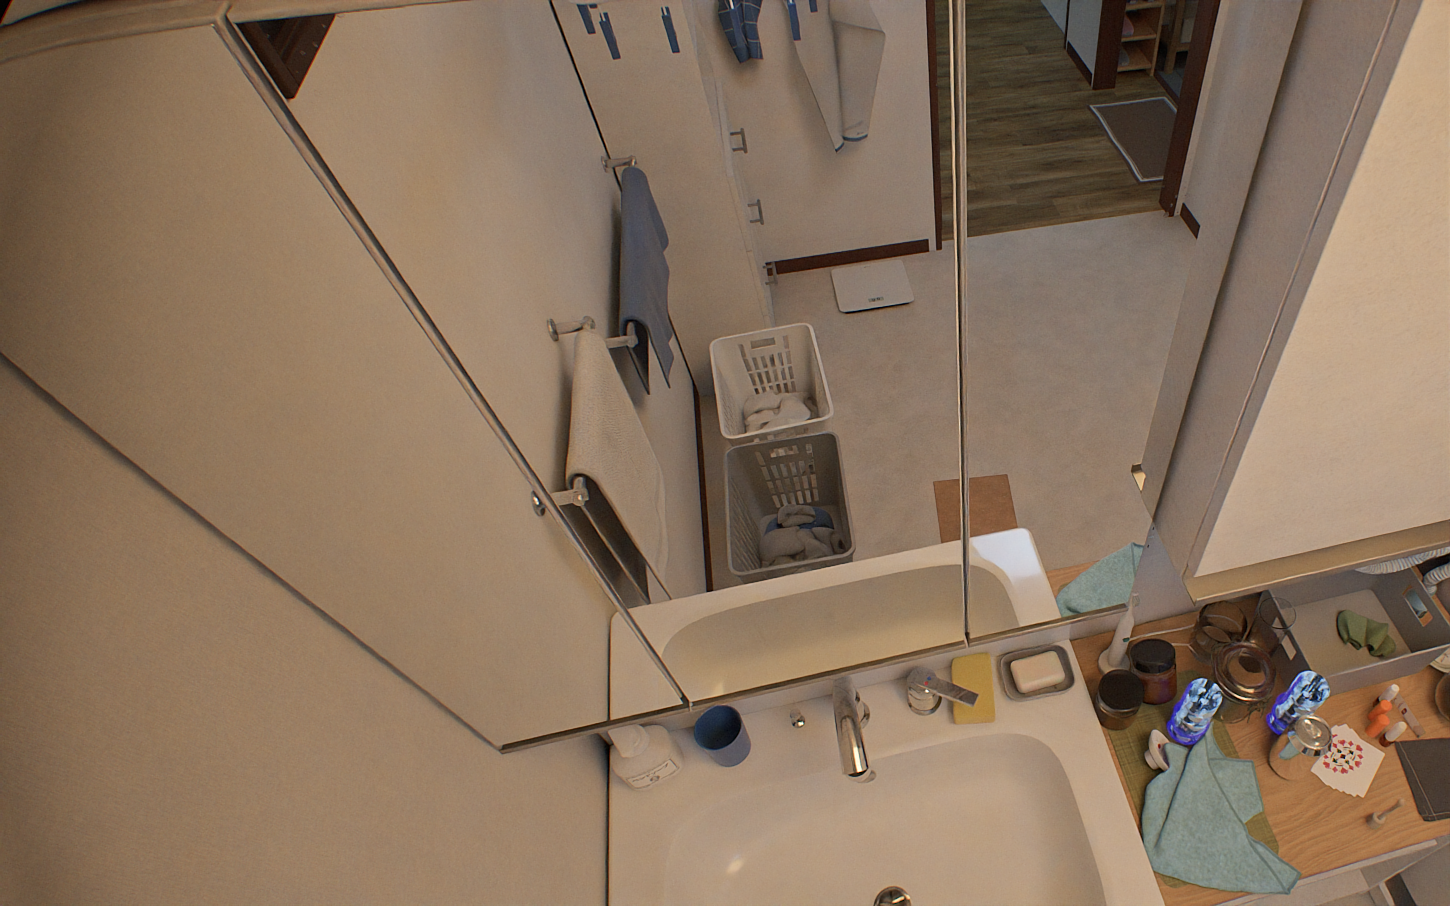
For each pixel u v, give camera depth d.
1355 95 0.467
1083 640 1.429
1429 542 0.911
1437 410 0.714
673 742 1.212
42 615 0.442
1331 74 0.483
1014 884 1.292
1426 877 1.717
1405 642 1.431
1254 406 0.654
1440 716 1.355
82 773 0.447
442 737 0.816
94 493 0.489
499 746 0.929
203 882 0.511
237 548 0.596
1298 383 0.631
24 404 0.454
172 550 0.538
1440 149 0.486
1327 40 0.480
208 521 0.574
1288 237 0.559
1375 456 0.748
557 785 1.063
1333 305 0.571
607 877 1.167
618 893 1.134
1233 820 1.227
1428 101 0.456
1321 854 1.221
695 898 1.217
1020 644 1.350
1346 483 0.774
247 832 0.553
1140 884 1.155
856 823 1.339
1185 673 1.392
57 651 0.447
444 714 0.828
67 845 0.430
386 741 0.725
